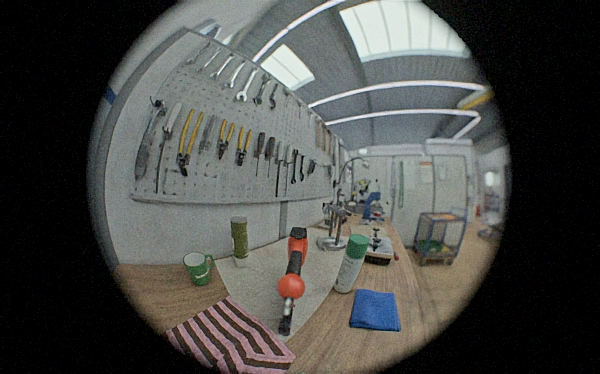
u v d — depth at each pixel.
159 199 0.159
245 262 0.301
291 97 0.657
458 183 0.635
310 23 0.909
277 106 0.562
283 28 1.045
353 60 1.791
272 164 0.552
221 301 0.120
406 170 1.488
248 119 0.428
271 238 0.553
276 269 0.326
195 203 0.274
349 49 1.468
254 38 1.228
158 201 0.160
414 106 2.420
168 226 0.177
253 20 0.574
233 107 0.362
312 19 0.794
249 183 0.448
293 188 0.685
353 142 7.807
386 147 3.543
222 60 0.252
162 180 0.172
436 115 2.055
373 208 1.212
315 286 0.246
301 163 0.731
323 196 1.041
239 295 0.165
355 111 4.177
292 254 0.234
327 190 1.122
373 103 3.362
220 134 0.327
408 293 0.102
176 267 0.142
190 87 0.195
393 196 1.629
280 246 0.512
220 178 0.346
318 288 0.236
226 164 0.365
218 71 0.251
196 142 0.265
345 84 2.794
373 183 1.936
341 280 0.218
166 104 0.148
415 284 0.118
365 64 1.788
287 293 0.117
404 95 2.243
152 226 0.125
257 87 0.439
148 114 0.097
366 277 0.253
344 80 2.659
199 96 0.245
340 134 6.786
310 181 0.845
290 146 0.610
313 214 0.924
